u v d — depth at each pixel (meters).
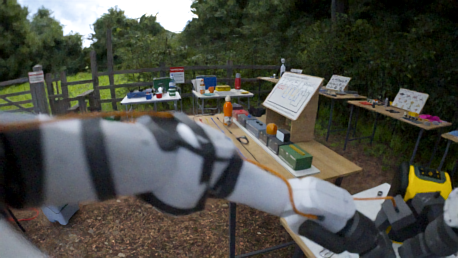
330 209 0.309
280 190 0.323
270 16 11.796
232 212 0.930
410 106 2.241
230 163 0.292
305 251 0.541
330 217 0.321
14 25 10.565
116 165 0.180
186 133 0.250
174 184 0.258
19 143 0.110
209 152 0.241
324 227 0.333
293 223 0.384
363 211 0.682
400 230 0.470
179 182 0.256
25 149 0.113
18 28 11.188
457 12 3.566
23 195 0.113
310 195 0.318
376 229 0.345
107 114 0.192
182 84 5.391
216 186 0.304
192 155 0.247
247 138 1.382
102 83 10.169
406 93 2.350
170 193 0.261
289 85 1.430
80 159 0.150
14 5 10.738
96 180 0.160
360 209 0.695
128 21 16.317
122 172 0.186
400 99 2.400
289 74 1.493
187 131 0.252
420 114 2.166
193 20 17.880
